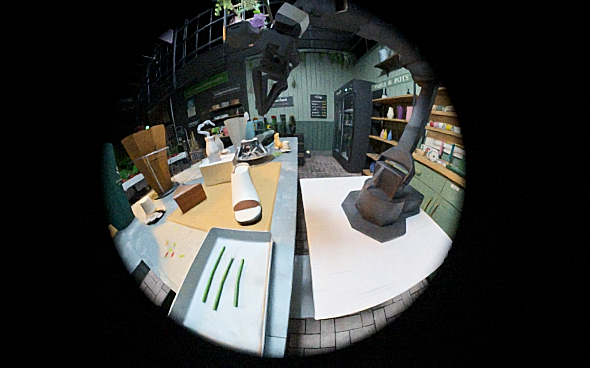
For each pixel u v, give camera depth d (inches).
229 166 16.45
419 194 7.94
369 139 71.44
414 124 5.72
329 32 69.39
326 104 110.94
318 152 138.83
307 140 134.02
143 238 5.93
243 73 103.38
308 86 105.02
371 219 8.49
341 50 75.05
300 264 31.90
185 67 91.92
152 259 4.55
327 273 5.77
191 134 146.92
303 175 93.42
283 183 16.23
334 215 10.72
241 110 125.55
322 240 8.34
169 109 128.12
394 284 3.44
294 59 4.94
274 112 123.41
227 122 134.10
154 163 11.62
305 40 79.89
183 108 127.22
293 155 28.07
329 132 125.97
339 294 4.28
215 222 9.79
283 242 7.99
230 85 111.08
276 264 6.35
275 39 2.84
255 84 5.24
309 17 3.13
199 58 93.02
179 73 101.84
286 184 15.94
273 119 120.23
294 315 16.91
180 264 5.21
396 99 38.67
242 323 2.73
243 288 4.65
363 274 5.00
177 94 115.97
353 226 8.73
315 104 112.88
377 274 4.61
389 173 7.55
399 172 6.81
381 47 34.41
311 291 23.00
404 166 6.32
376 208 7.91
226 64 97.44
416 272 3.22
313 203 12.79
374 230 7.71
